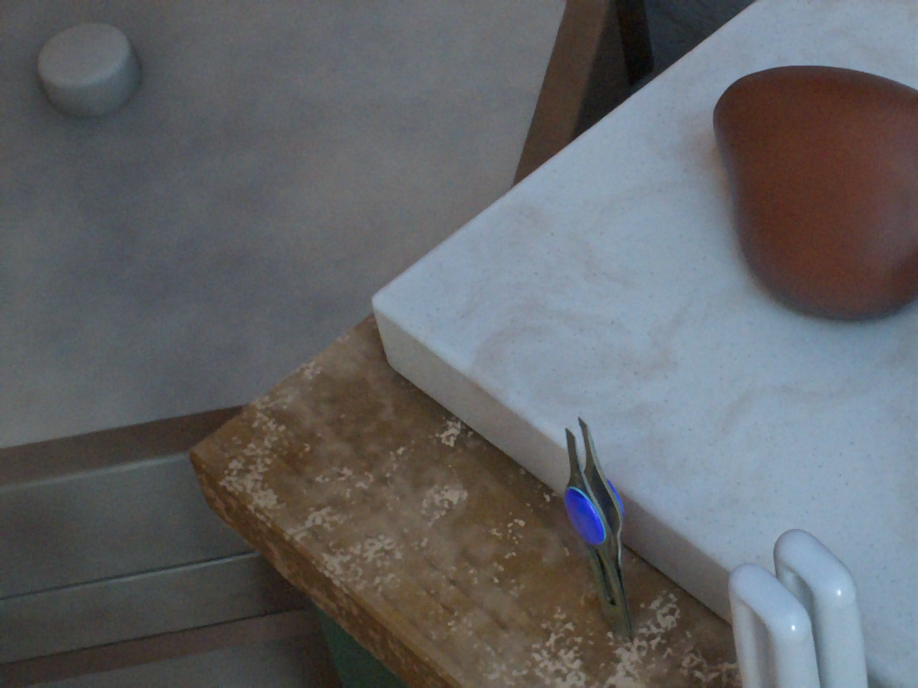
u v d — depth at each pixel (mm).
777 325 786
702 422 762
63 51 1187
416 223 1121
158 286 1108
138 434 1049
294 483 803
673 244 814
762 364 776
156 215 1138
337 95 1183
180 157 1163
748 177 783
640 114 856
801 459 749
